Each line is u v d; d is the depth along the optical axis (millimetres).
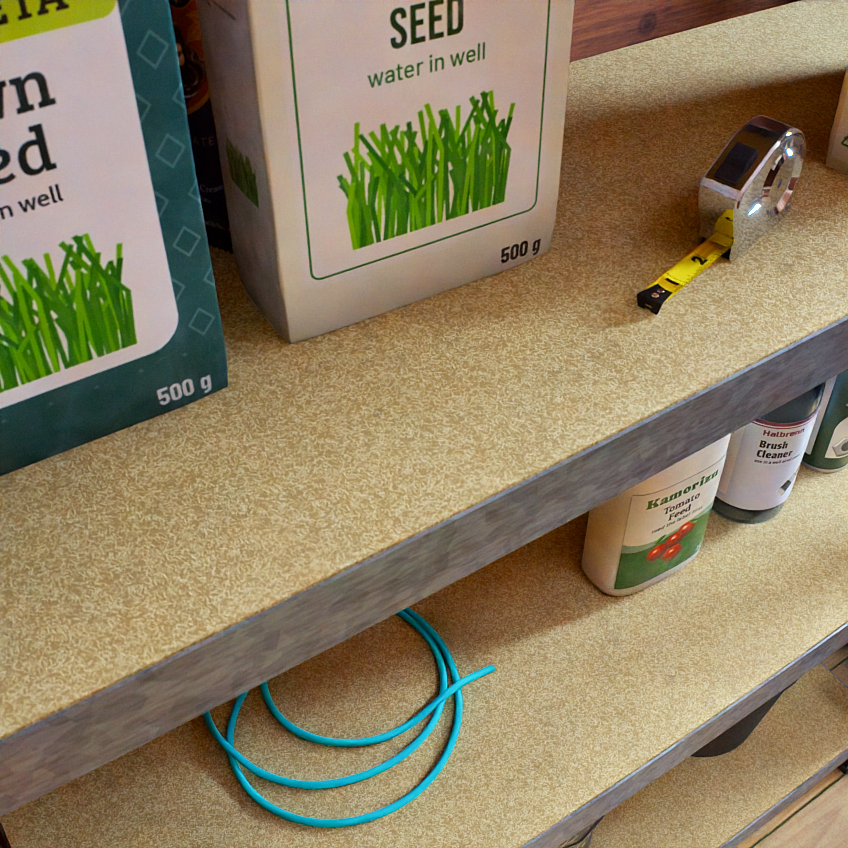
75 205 363
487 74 438
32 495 411
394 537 396
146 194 375
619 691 781
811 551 878
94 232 373
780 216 549
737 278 517
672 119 638
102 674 351
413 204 461
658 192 575
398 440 434
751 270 522
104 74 339
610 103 652
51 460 425
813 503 917
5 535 396
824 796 1208
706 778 1132
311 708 770
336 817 708
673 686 784
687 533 822
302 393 454
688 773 1137
